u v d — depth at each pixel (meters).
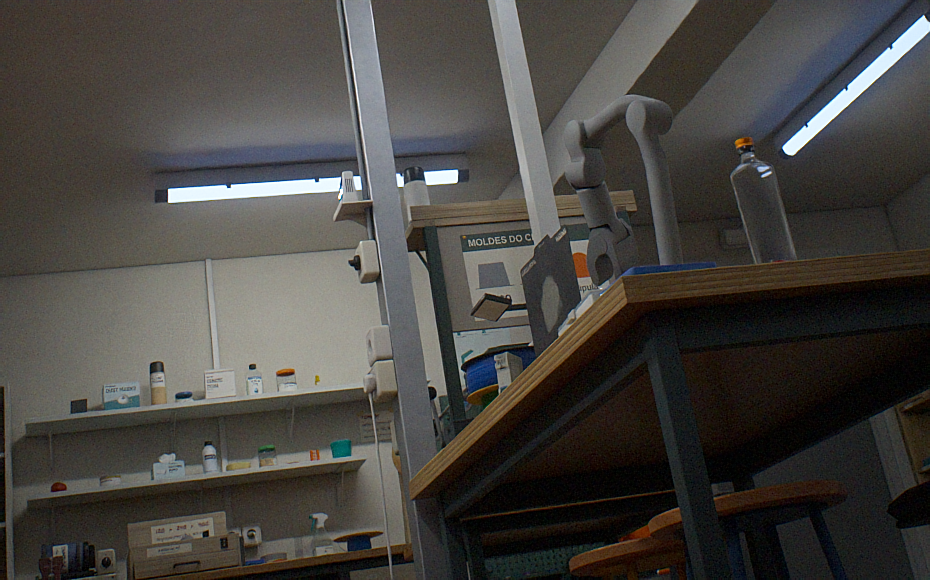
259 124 5.273
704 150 6.292
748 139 2.412
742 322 2.127
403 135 5.588
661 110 2.806
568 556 6.233
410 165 5.779
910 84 5.980
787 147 6.168
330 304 6.554
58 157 5.247
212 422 6.185
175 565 5.265
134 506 5.952
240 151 5.470
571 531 3.995
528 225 3.849
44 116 4.923
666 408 2.037
